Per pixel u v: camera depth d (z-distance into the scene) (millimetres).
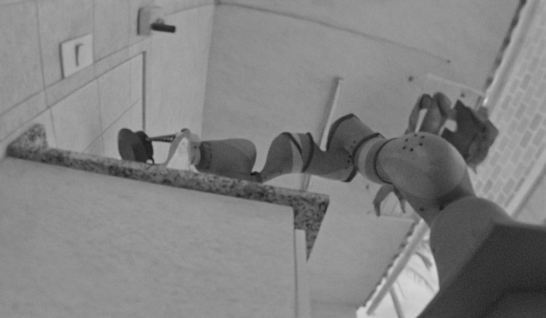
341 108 2318
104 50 700
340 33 1998
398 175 700
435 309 405
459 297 391
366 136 925
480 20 1902
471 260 345
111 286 307
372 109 2322
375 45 2042
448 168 624
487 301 403
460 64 2100
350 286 3562
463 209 520
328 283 3517
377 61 2108
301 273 389
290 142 980
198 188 475
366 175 902
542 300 380
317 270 3377
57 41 504
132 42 853
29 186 389
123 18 752
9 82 404
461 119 1911
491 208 500
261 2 1875
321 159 1021
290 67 2136
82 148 690
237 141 959
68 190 405
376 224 2999
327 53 2079
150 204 426
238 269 371
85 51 604
